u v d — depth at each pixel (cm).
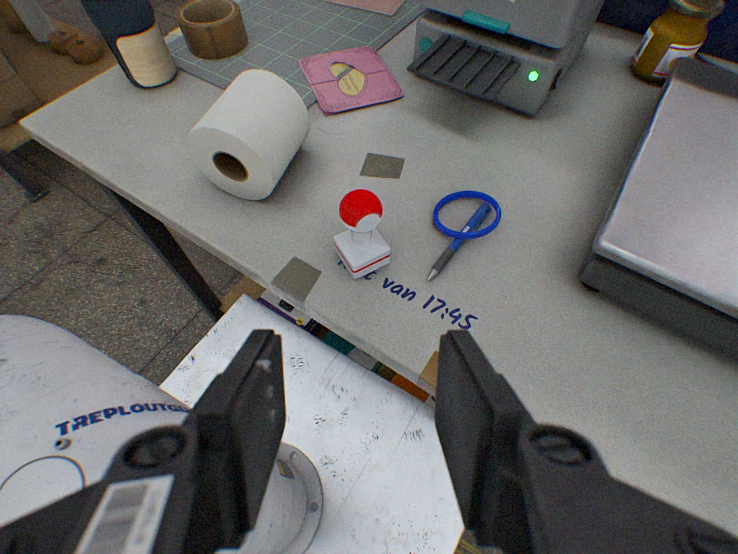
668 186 35.8
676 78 44.7
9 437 13.7
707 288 30.2
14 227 144.7
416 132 51.6
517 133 51.6
